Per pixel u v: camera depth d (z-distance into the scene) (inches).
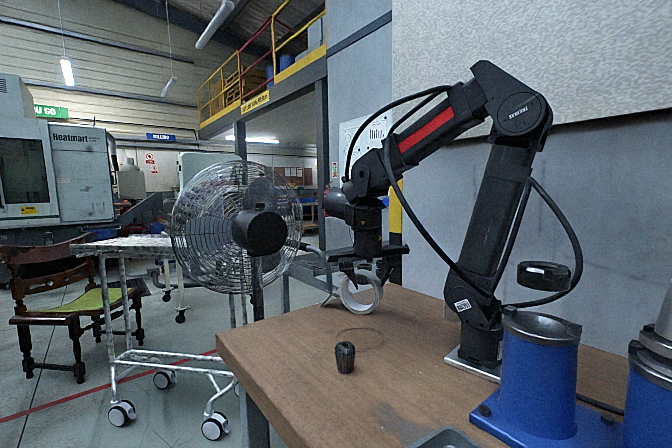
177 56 337.27
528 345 13.21
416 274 32.98
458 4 25.84
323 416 15.19
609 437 13.15
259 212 32.87
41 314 75.06
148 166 332.34
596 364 19.21
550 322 14.52
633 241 19.39
